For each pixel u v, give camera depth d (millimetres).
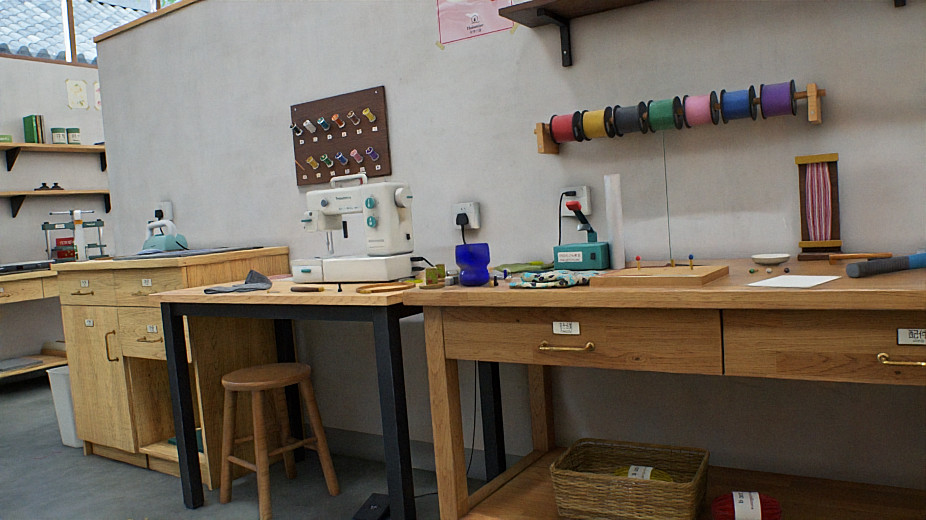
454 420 1711
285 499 2336
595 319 1457
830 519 1538
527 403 2261
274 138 2785
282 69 2722
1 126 4643
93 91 5212
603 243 1830
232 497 2382
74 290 2817
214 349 2492
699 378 1943
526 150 2170
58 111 4982
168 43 3110
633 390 2055
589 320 1465
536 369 2139
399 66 2407
